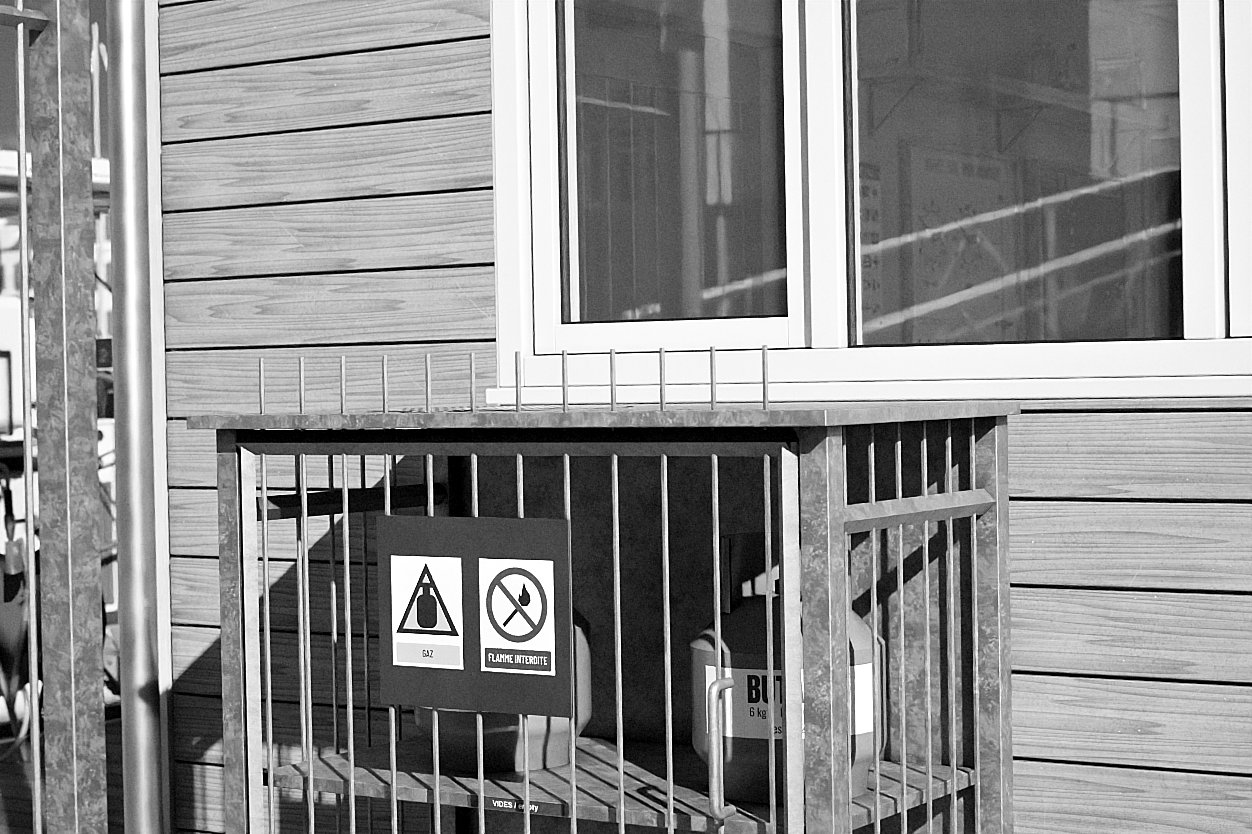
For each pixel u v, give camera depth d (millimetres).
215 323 4203
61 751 4270
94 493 4300
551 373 3807
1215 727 3218
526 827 3116
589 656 3457
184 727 4266
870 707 3098
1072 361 3320
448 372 3922
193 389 4236
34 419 9496
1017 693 3377
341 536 4055
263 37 4126
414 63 3947
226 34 4173
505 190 3848
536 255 3842
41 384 4276
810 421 2824
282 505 3469
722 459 3552
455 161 3902
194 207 4223
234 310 4178
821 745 2871
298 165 4088
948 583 3192
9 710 7298
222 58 4180
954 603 3349
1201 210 3212
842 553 2888
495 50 3853
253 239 4148
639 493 3634
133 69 4196
